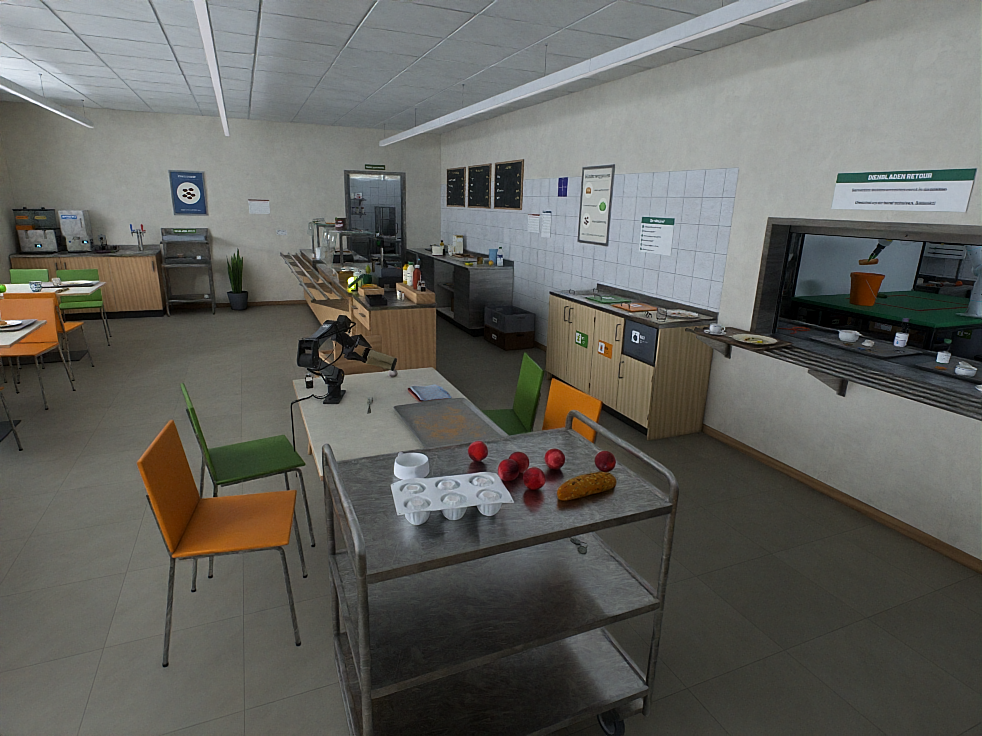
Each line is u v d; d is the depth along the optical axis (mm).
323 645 2228
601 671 1814
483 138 7889
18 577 2572
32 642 2205
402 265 9945
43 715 1899
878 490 3215
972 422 2762
